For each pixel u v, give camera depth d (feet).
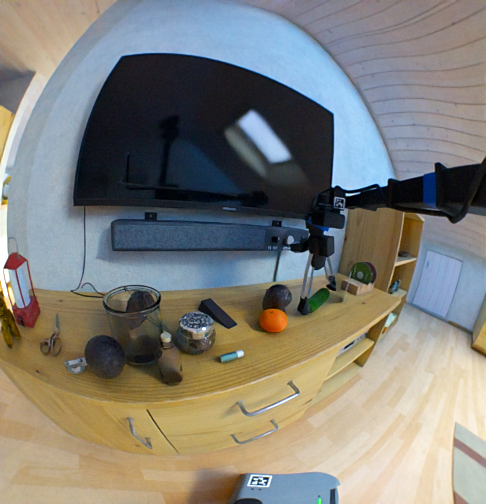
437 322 3.548
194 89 1.366
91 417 0.463
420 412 0.797
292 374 1.088
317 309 1.788
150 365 0.865
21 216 0.901
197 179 1.643
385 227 2.459
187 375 0.859
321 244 1.511
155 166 1.441
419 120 2.013
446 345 2.206
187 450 0.914
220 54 1.490
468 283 2.566
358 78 2.381
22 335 0.409
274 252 2.550
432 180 0.410
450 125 1.089
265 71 1.815
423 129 2.113
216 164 1.685
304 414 1.824
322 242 1.497
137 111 1.208
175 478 0.507
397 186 0.693
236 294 2.009
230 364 0.998
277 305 1.487
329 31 1.353
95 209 1.457
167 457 0.887
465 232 2.585
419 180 0.504
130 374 0.749
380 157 3.460
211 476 0.705
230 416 0.942
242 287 2.217
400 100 2.025
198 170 1.625
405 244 3.713
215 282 2.252
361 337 2.257
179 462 0.857
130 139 1.268
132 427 0.534
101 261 1.591
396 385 1.899
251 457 1.118
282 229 2.138
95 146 1.126
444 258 3.880
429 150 2.415
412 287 5.169
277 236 2.123
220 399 0.842
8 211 0.680
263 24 1.416
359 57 1.715
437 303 3.970
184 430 0.803
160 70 1.132
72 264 1.426
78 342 0.802
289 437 1.437
